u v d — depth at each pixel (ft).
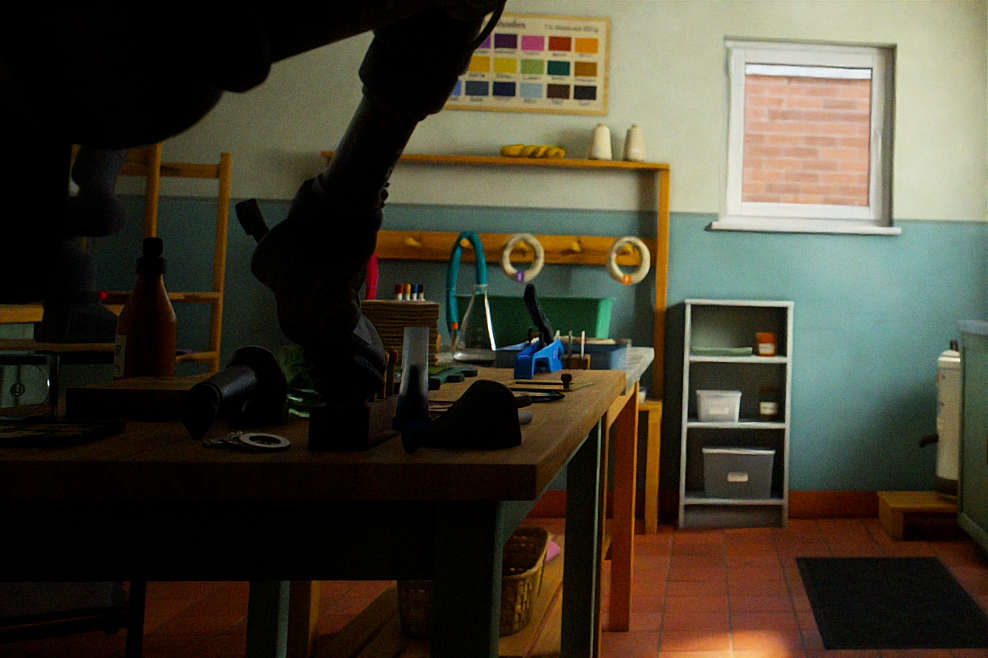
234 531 3.789
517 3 17.879
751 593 13.372
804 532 16.808
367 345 3.606
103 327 10.674
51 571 3.719
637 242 17.307
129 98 2.178
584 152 17.847
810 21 18.383
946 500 16.933
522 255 17.545
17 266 2.387
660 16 18.117
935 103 18.527
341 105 17.482
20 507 3.721
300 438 4.166
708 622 12.171
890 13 18.540
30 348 9.942
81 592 10.262
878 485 18.027
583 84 17.873
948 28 18.632
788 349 17.187
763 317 17.939
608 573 14.157
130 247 17.010
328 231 3.111
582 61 17.894
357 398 3.679
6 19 2.115
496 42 17.764
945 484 16.734
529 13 17.890
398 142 3.102
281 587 7.316
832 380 18.052
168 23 2.200
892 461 18.076
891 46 18.786
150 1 2.167
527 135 17.766
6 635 9.768
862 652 11.273
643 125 17.977
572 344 9.809
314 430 3.884
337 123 17.458
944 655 11.247
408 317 8.304
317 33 2.494
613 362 8.966
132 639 10.299
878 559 15.124
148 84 2.188
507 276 17.072
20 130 2.260
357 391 3.679
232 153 17.258
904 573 14.424
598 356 8.844
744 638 11.642
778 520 17.104
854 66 18.740
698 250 17.948
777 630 11.946
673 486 17.672
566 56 17.871
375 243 3.178
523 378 6.974
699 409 17.114
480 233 17.500
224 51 2.277
